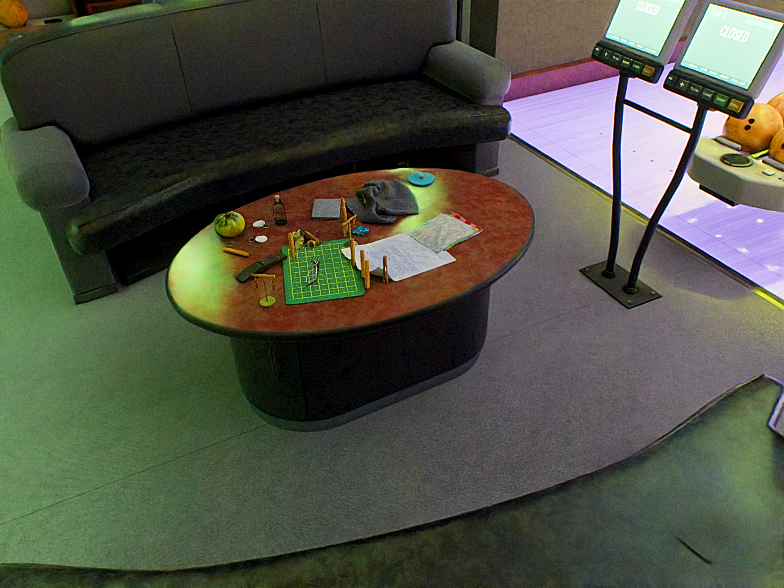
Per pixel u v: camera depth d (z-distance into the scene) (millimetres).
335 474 2026
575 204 3278
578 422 2164
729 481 1442
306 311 1813
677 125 2242
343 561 1321
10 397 2331
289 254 2035
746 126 2722
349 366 2034
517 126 4030
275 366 1928
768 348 2419
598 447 2081
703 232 3033
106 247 2511
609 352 2424
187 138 2957
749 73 1987
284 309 1823
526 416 2190
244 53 3089
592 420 2169
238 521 1907
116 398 2311
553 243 3007
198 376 2385
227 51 3048
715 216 3139
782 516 1373
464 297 1866
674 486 1435
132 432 2185
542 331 2526
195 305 1849
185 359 2459
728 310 2595
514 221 2156
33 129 2691
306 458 2078
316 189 2368
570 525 1370
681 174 2287
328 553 1340
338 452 2093
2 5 5077
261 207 2276
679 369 2345
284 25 3123
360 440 2129
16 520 1936
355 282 1910
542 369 2363
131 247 3006
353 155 3030
